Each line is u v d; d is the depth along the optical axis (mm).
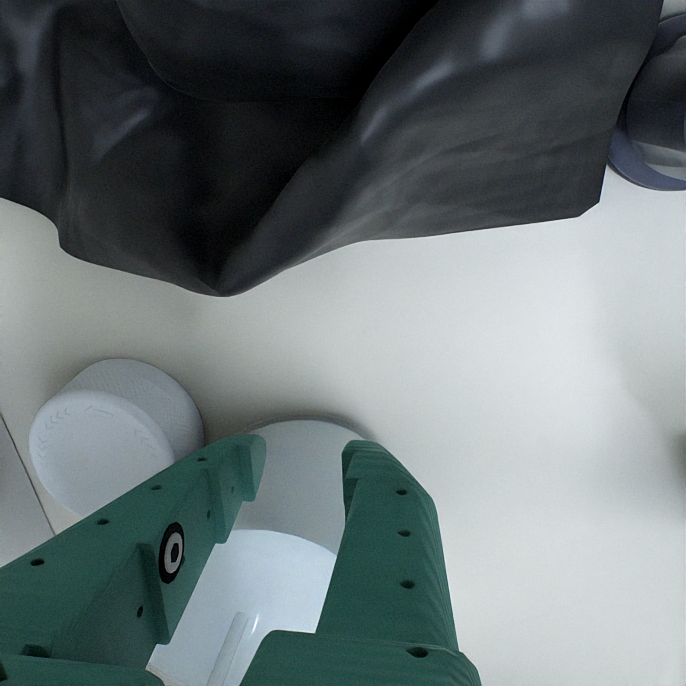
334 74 150
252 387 218
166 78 150
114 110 174
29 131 194
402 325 202
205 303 210
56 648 65
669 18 154
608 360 195
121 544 82
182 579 92
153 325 216
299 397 217
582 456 208
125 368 216
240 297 207
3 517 233
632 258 183
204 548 100
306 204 144
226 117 182
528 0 111
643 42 116
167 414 209
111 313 217
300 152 181
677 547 215
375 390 211
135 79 175
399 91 125
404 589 72
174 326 215
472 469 216
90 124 173
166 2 128
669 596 222
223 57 141
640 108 142
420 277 195
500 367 201
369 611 69
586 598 228
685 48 136
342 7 138
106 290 214
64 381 230
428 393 209
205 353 217
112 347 222
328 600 71
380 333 204
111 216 174
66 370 228
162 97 176
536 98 131
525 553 225
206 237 177
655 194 176
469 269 192
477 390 206
